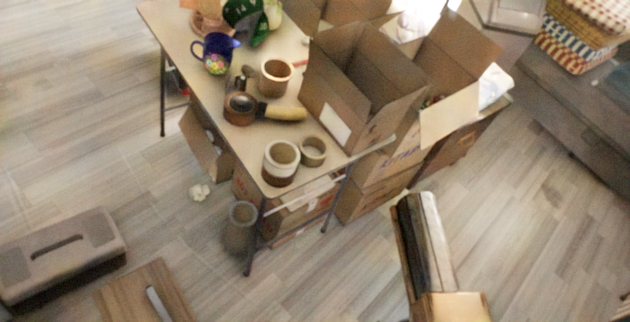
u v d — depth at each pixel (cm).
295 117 136.8
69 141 197.8
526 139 282.1
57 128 200.4
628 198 259.9
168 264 174.8
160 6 158.8
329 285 186.4
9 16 235.6
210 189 200.8
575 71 255.9
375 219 213.6
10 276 141.5
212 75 143.7
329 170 131.4
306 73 137.1
